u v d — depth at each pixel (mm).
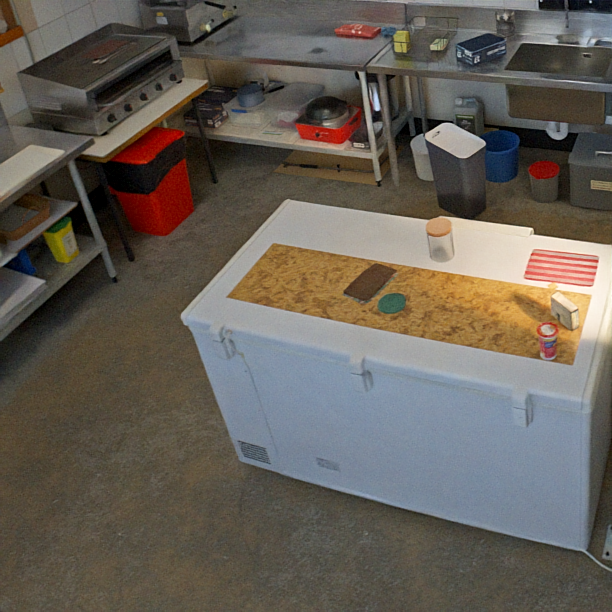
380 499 2732
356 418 2544
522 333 2420
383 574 2518
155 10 4874
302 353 2459
